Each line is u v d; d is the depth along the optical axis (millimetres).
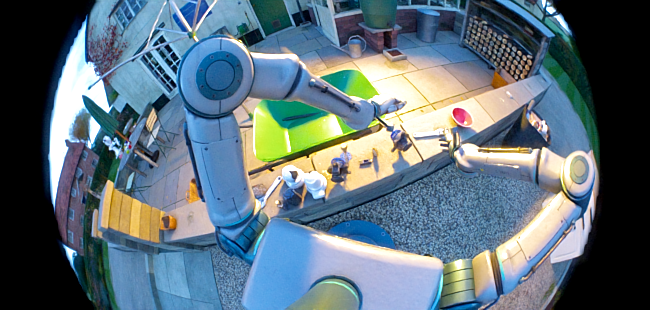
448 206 993
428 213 1015
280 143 1216
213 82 134
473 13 1394
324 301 94
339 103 316
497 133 1109
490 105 789
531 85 742
